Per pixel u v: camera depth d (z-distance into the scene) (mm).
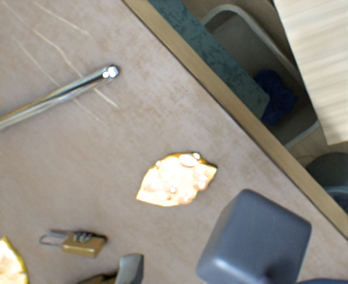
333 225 388
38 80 408
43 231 467
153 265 448
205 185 393
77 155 425
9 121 408
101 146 415
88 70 393
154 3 466
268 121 1092
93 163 424
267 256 111
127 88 390
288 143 988
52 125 420
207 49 493
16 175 450
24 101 419
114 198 432
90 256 429
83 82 379
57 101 391
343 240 389
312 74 517
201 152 393
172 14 483
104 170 424
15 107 424
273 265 110
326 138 539
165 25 399
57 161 433
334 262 398
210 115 380
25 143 435
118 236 446
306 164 1150
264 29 1062
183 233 426
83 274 474
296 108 1102
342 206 1137
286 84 1090
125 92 391
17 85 415
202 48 484
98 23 376
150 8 398
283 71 1081
